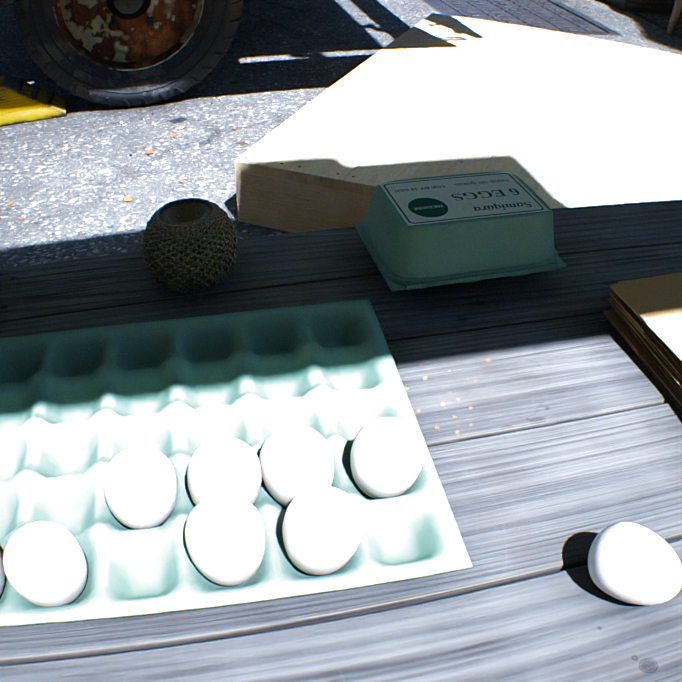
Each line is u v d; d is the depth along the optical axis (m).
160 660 0.377
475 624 0.395
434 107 1.497
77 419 0.516
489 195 0.639
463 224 0.601
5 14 2.820
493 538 0.441
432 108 1.492
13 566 0.361
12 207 1.423
